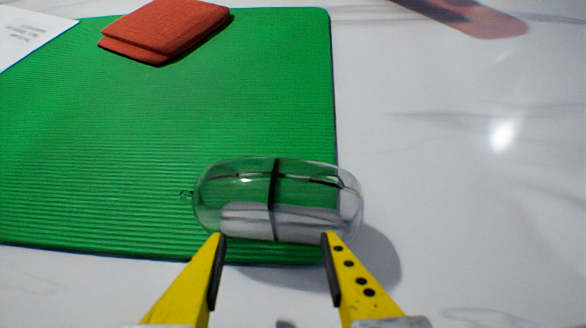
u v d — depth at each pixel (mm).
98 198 178
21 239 161
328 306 141
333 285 96
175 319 78
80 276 152
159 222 167
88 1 380
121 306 143
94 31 313
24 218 170
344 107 226
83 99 238
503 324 131
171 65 262
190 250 156
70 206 175
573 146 196
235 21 307
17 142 211
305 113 217
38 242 160
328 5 333
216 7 310
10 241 162
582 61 263
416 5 331
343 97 233
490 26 301
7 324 135
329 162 189
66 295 146
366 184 183
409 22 306
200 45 280
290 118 214
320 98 227
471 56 266
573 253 149
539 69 254
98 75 259
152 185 183
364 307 83
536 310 133
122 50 273
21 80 263
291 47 272
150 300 145
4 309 140
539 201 171
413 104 226
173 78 250
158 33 280
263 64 256
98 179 187
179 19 295
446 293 142
